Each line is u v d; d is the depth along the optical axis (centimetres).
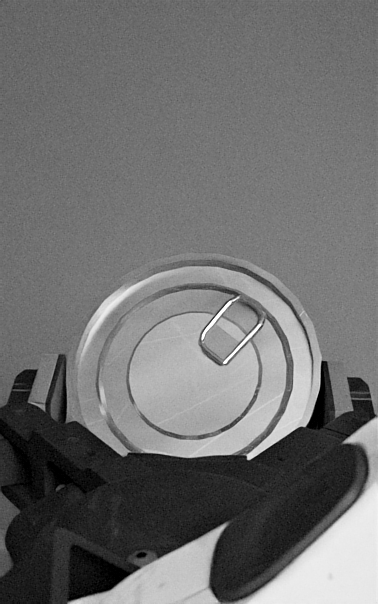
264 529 21.6
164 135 66.6
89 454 33.1
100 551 23.3
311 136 66.3
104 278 62.7
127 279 40.9
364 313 61.4
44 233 64.0
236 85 68.0
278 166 65.5
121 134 66.7
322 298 61.9
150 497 27.1
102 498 27.6
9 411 36.1
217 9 70.5
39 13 70.7
